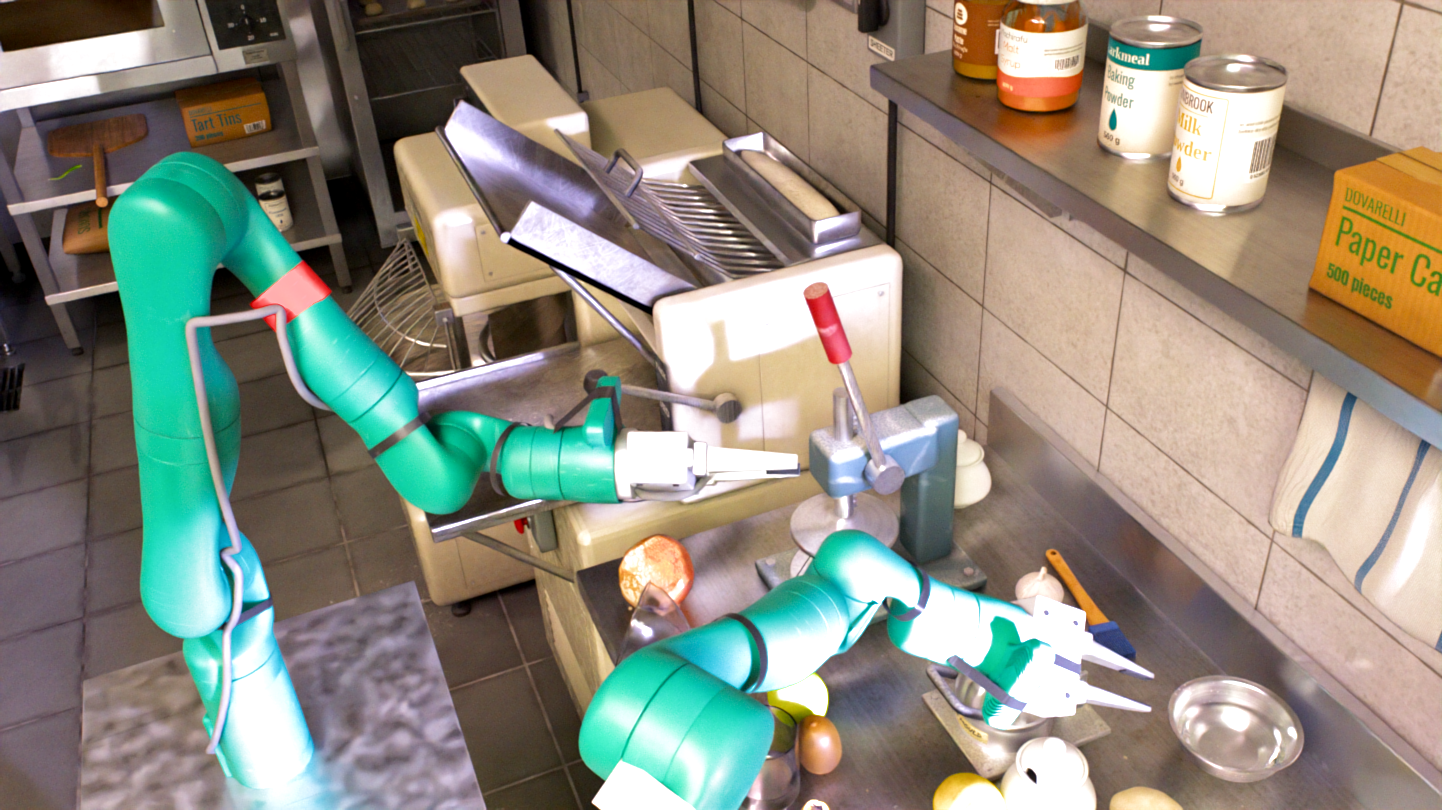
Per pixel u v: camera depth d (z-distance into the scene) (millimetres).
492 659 2707
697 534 1774
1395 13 1075
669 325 1712
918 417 1553
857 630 1065
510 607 2841
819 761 1382
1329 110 1168
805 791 1394
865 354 1869
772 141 2110
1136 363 1549
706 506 1910
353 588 2925
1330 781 1366
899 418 1558
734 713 767
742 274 1954
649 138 2533
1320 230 1068
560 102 2363
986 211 1786
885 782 1398
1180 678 1501
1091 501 1679
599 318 2235
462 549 2691
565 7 3719
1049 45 1276
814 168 2315
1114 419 1625
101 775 1447
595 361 2199
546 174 2046
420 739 1466
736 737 757
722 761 750
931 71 1449
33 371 3846
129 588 2970
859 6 1806
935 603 1072
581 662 2178
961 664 1084
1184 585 1532
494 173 1895
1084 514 1704
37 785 2487
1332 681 1354
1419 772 1249
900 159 1989
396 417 1122
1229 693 1426
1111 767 1398
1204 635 1521
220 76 4388
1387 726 1299
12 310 4191
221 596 1248
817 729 1379
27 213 3645
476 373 2176
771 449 1892
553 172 2049
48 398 3709
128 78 3540
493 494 1895
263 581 1335
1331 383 1137
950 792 1290
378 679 1550
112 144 3946
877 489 1511
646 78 3146
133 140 3971
